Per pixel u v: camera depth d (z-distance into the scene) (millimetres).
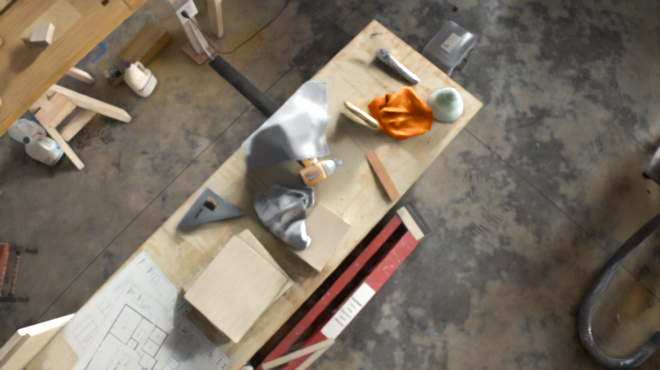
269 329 1343
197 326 1352
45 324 1285
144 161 2515
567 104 2526
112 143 2553
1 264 2085
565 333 2182
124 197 2461
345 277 1889
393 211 2390
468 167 2442
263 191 1461
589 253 2288
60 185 2494
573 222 2337
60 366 1326
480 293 2258
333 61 1582
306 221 1392
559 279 2259
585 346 2118
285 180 1469
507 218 2358
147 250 1421
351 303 1848
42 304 2310
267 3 2776
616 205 2353
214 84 2631
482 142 2478
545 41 2645
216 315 1324
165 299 1376
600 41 2638
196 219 1432
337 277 2307
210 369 1315
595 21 2680
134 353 1332
